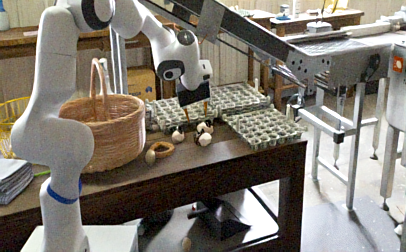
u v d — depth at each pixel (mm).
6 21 3453
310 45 2841
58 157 1093
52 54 1094
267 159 1827
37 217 1476
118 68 2414
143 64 4158
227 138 1921
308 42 2948
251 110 2201
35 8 3654
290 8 4699
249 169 1801
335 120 2925
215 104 2096
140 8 1339
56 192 1137
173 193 1677
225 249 1920
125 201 1599
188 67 1497
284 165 1875
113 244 1355
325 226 2737
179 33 1465
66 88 1120
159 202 1661
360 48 2559
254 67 4690
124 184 1580
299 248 2049
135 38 3574
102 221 1582
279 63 4360
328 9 4651
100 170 1634
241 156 1764
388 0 5242
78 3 1137
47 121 1124
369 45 2796
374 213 2856
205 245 1944
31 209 1459
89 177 1634
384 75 2700
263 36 2265
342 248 2545
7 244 1459
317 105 3104
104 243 1361
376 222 2768
